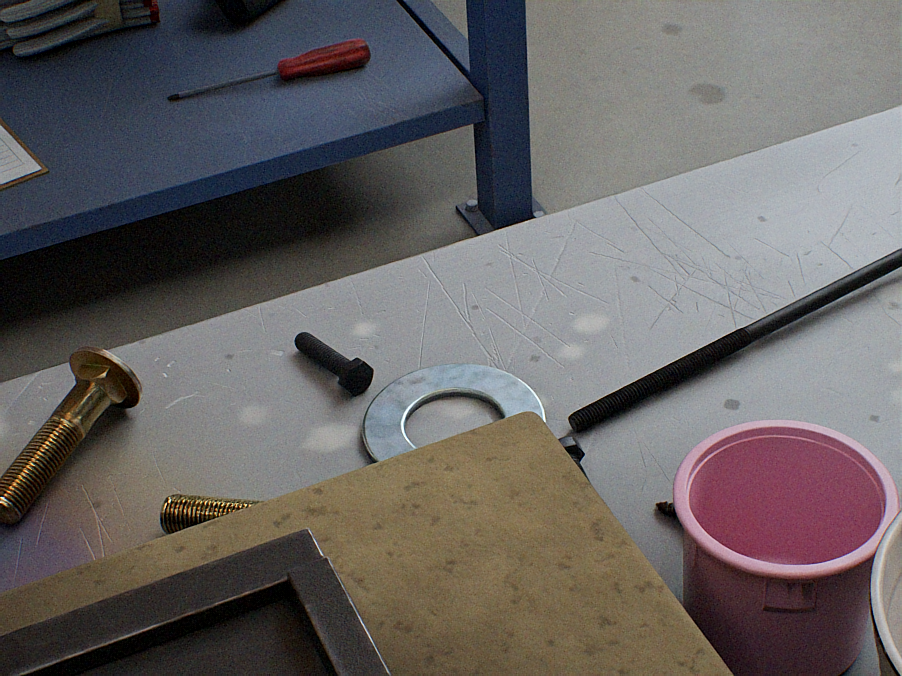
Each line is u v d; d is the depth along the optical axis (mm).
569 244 532
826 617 375
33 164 1820
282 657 284
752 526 416
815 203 541
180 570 342
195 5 2084
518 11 1819
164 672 283
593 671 316
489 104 1875
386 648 323
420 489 356
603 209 546
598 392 478
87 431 467
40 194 1784
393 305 514
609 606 328
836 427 461
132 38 2029
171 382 493
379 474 360
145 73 1964
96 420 469
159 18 2046
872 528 389
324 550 344
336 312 513
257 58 1976
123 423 480
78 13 1994
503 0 1803
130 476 463
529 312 507
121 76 1962
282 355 499
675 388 477
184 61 1980
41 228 1747
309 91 1912
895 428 459
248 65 1964
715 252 525
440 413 475
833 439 392
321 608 283
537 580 334
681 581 422
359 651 275
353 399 482
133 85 1945
